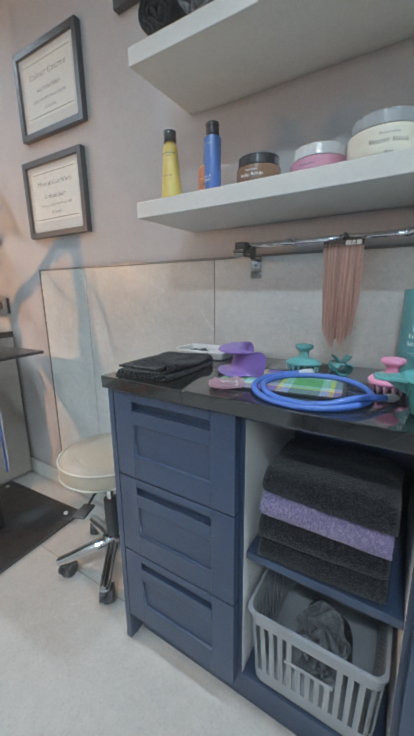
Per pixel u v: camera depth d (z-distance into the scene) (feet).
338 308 2.371
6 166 4.736
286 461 2.231
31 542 4.304
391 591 1.997
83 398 4.818
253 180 2.100
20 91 4.178
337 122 2.492
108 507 3.776
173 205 2.450
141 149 3.466
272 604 2.775
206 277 3.319
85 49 3.593
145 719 2.564
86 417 4.872
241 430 2.081
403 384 1.656
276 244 2.572
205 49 2.253
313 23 2.049
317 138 2.583
